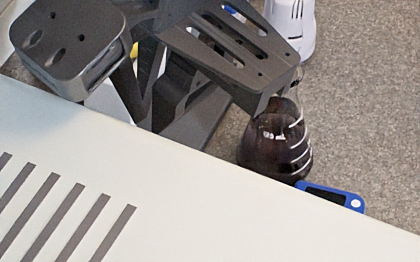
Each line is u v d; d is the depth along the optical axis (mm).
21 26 523
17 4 824
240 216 509
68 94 524
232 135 921
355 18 1016
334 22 1011
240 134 921
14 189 516
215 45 611
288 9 907
